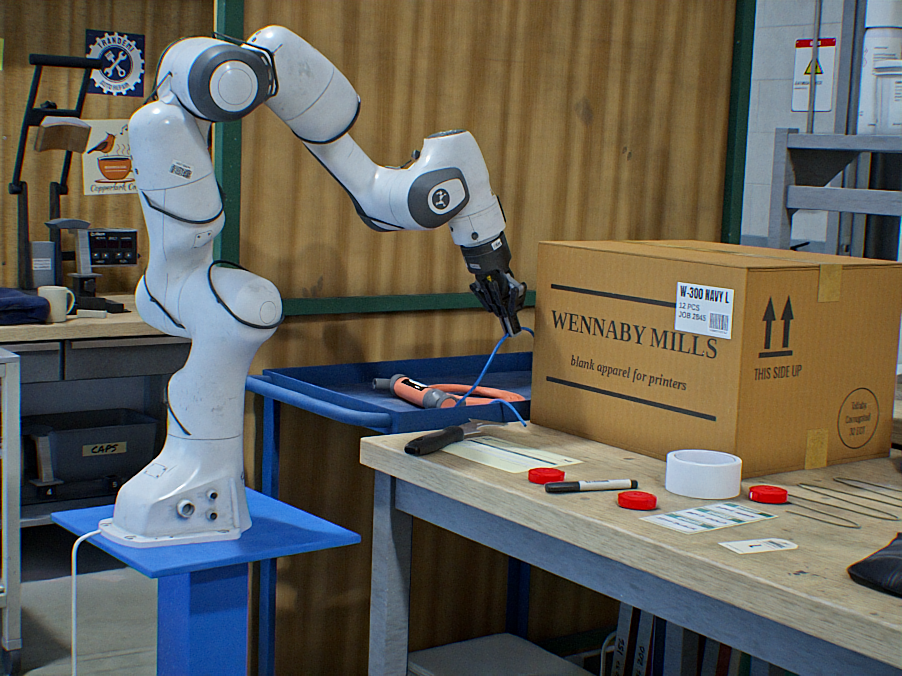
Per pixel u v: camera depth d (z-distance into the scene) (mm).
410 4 2753
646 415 2122
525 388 2755
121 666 3498
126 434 4580
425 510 2093
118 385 4921
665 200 3227
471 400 2466
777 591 1507
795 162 2478
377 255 2786
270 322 1985
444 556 2986
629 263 2137
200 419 2026
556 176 3028
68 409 4825
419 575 2954
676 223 3257
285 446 2720
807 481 2001
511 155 2949
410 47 2766
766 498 1857
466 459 2056
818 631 1464
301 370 2659
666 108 3190
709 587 1588
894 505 1875
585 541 1759
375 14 2710
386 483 2158
